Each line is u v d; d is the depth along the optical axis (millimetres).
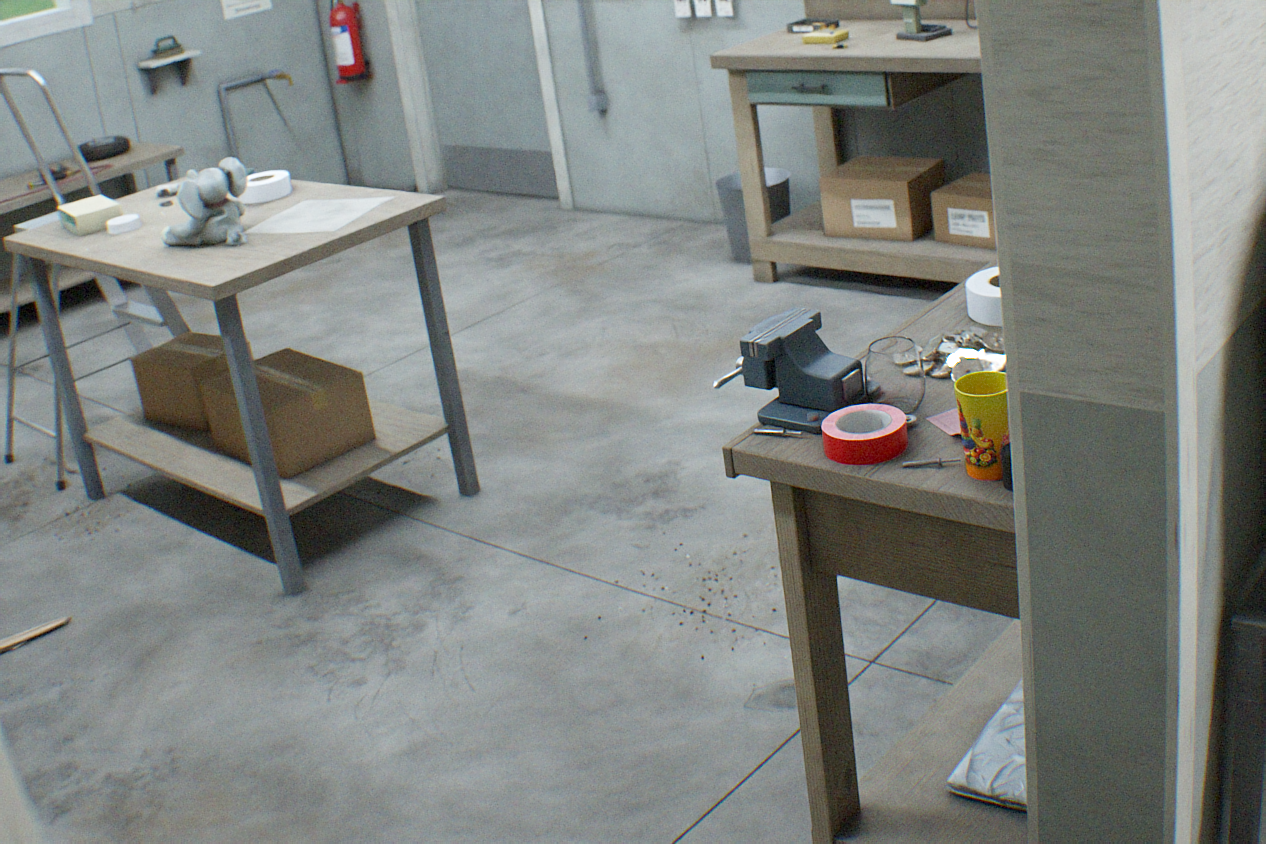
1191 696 1334
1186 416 1255
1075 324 1287
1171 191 1196
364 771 2830
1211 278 1319
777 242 5399
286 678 3212
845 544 2063
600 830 2568
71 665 3341
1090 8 1201
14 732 3057
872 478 1947
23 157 6538
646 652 3158
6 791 444
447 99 7469
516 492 4044
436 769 2815
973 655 2953
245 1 7459
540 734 2898
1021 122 1272
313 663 3267
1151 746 1339
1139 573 1304
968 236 4993
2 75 4521
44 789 2832
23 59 6519
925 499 1896
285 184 4152
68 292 6664
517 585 3528
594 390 4702
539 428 4462
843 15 5626
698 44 6159
